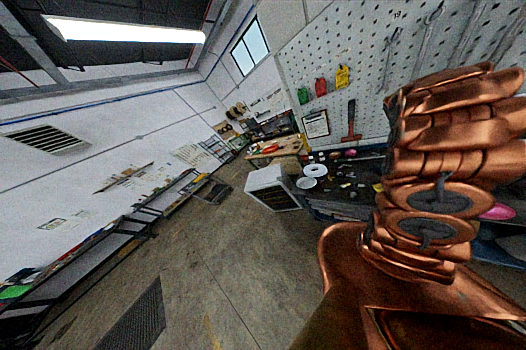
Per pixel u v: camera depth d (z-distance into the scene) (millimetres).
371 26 410
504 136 124
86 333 1535
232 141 5203
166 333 1127
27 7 1509
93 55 2374
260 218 1746
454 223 159
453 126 140
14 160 2047
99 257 2811
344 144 888
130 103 3037
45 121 2229
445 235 169
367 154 778
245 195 2440
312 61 546
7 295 1611
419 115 171
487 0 300
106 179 2755
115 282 2109
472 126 132
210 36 2852
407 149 176
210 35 2834
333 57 509
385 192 232
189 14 2604
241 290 1127
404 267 243
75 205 2525
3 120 1952
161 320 1232
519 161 120
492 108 131
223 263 1438
